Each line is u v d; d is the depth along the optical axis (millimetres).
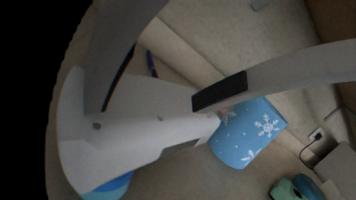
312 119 738
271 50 376
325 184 705
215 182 180
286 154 663
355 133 1053
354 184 840
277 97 521
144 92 58
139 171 82
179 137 92
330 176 895
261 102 212
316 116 739
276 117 229
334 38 368
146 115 55
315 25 376
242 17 258
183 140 101
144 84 60
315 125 788
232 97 51
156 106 66
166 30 156
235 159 234
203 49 256
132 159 50
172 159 131
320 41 442
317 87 602
